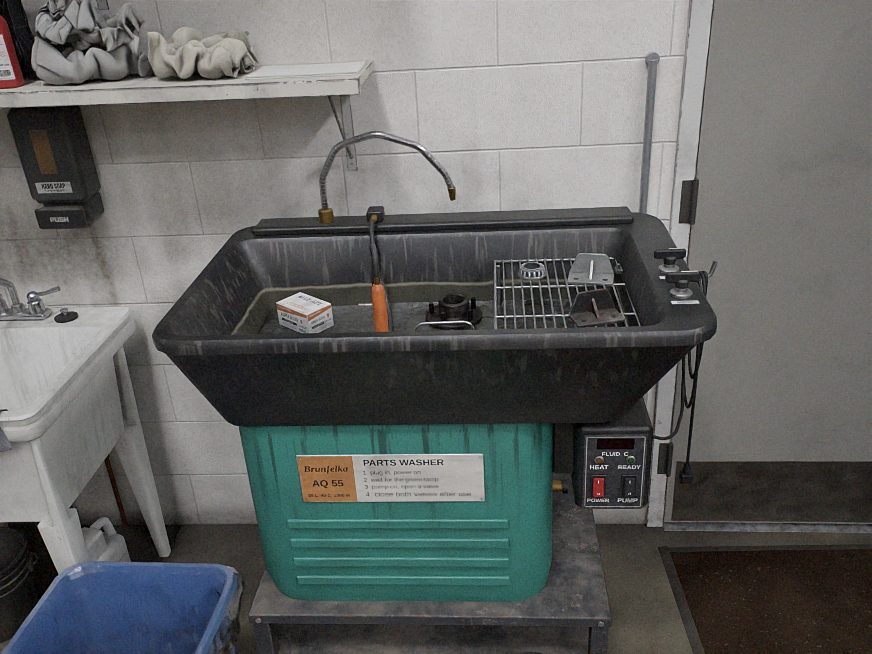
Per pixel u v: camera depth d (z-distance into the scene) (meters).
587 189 2.062
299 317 1.857
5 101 1.803
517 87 1.958
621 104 1.961
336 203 2.125
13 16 1.861
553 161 2.035
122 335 2.199
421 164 2.061
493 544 1.764
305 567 1.843
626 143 2.003
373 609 1.866
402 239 1.944
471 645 1.953
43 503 1.931
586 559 1.971
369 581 1.839
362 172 2.081
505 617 1.826
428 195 2.098
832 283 2.125
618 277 1.886
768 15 1.842
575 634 1.966
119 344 2.181
